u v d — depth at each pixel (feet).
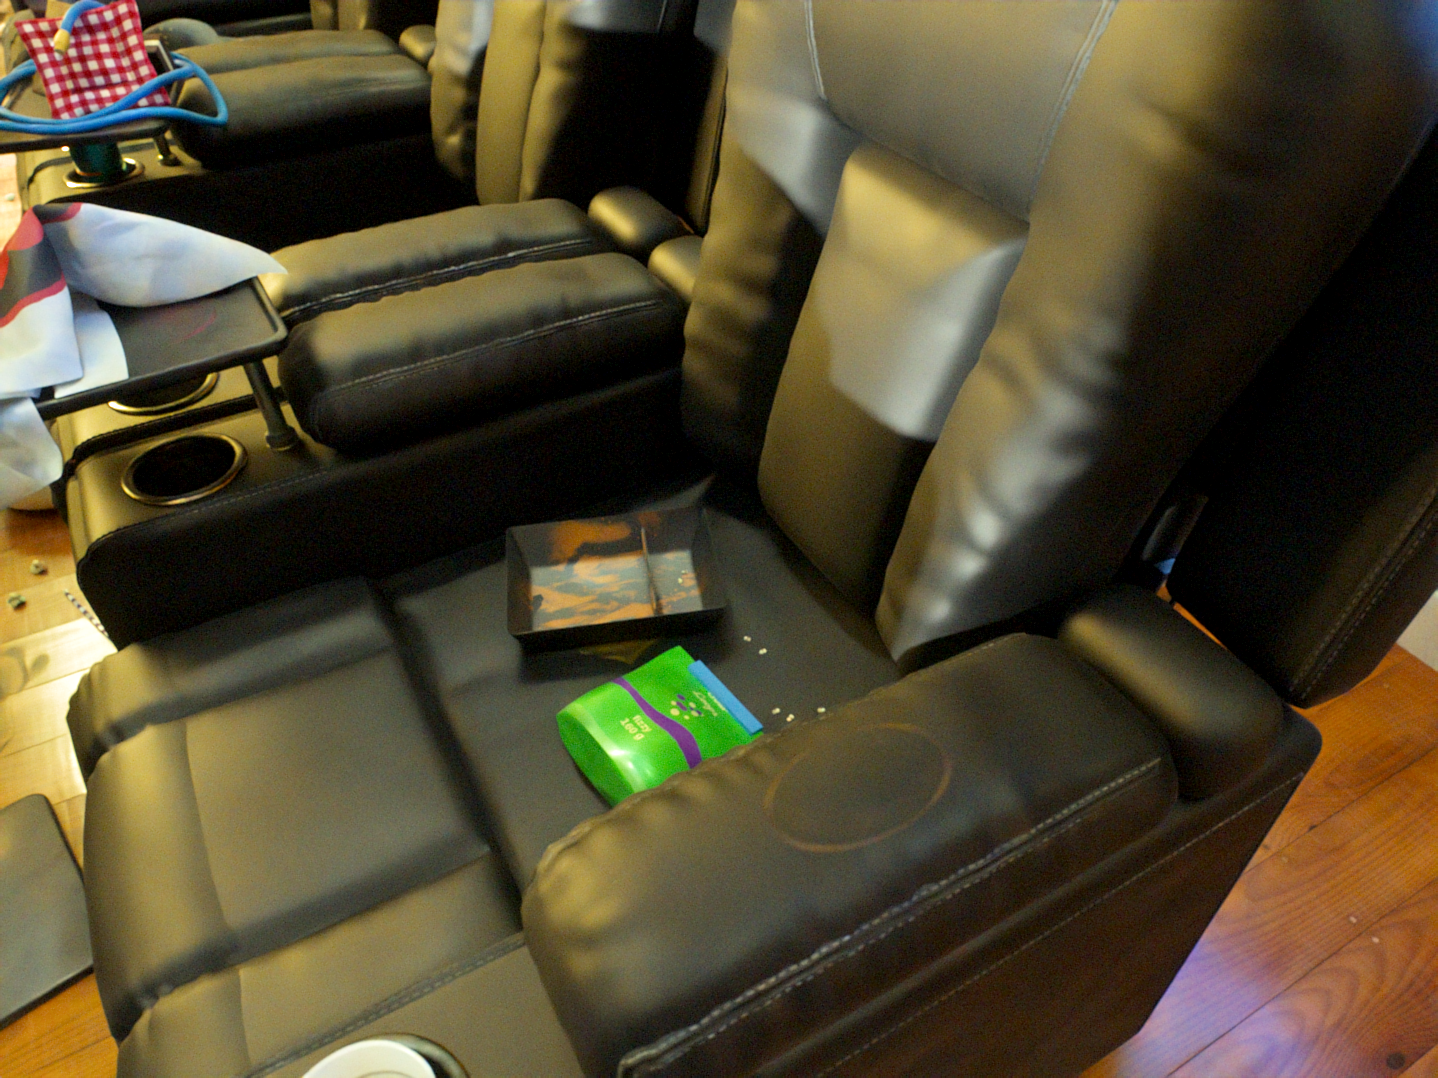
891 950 1.771
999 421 2.280
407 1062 1.795
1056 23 1.967
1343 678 2.223
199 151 4.920
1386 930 3.866
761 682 2.979
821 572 3.326
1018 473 2.252
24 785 4.399
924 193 2.579
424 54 5.727
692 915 1.694
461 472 3.411
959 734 1.963
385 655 3.033
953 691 2.069
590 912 1.720
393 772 2.703
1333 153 1.701
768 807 1.844
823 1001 1.717
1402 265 1.977
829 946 1.725
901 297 2.602
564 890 1.778
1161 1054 3.532
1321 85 1.658
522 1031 1.889
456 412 3.226
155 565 3.054
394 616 3.293
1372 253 2.029
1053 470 2.206
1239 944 3.828
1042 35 1.998
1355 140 1.693
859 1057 1.989
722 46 3.750
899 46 2.344
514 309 3.282
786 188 2.920
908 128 2.438
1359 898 3.965
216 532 3.090
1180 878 2.483
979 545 2.359
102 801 2.695
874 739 1.962
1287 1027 3.598
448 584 3.342
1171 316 1.935
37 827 4.181
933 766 1.909
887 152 2.731
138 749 2.765
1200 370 2.001
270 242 5.333
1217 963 3.774
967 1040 2.377
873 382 2.704
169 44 6.324
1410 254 1.963
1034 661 2.170
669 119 4.316
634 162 4.293
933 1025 2.120
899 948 1.779
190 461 3.340
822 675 3.000
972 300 2.461
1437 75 1.707
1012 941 2.055
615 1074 1.639
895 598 2.669
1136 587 2.400
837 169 2.864
